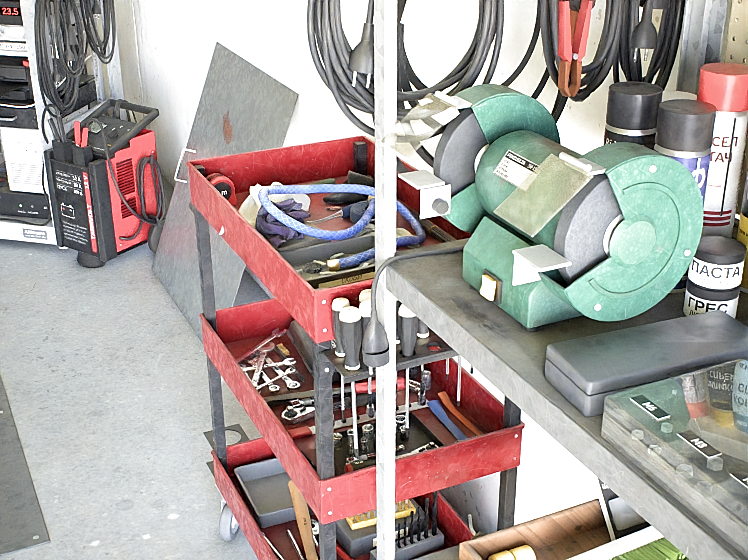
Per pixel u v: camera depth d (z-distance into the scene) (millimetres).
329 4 1266
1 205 4329
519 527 1615
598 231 1079
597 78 1473
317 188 2160
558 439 1054
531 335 1185
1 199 4317
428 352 1728
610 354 1063
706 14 1470
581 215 1060
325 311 1706
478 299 1268
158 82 4841
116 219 4041
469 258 1273
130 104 4153
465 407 2208
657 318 1221
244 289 3953
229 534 2592
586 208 1060
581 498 2168
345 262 1939
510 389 1125
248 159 2327
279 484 2607
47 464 2938
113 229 4035
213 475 2666
